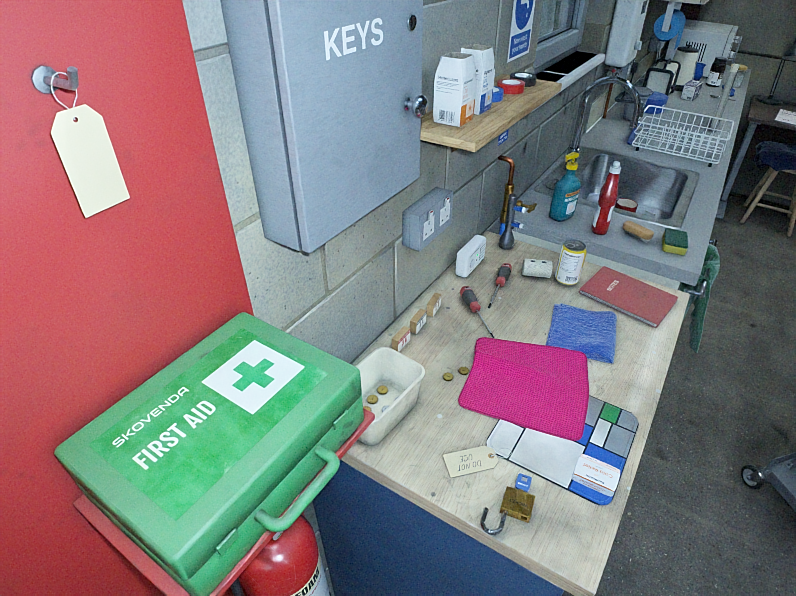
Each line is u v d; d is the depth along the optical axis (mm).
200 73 555
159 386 597
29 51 394
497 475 881
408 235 1087
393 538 1018
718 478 1858
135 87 482
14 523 523
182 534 452
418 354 1123
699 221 1594
